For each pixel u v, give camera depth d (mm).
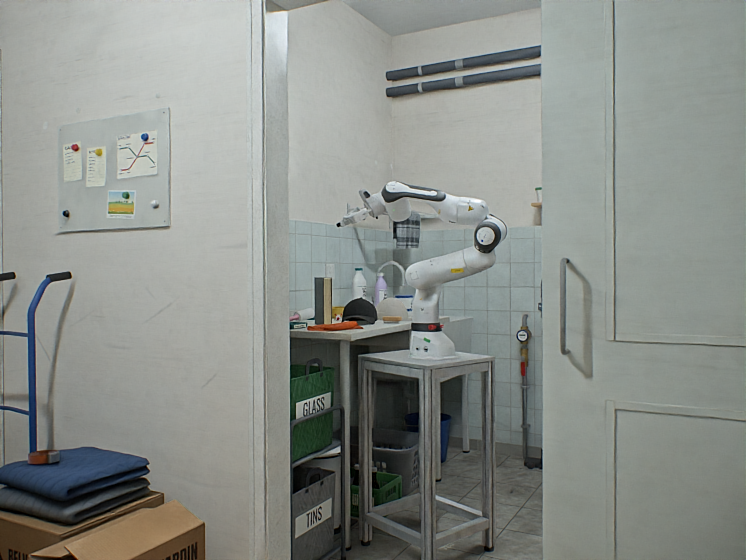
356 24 3948
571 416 1552
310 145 3499
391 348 3725
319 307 2960
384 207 2665
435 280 2564
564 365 1559
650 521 1470
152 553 1797
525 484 3442
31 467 2067
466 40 4120
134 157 2327
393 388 4386
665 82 1449
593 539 1530
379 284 3612
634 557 1487
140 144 2312
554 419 1572
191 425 2221
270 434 2077
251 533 2080
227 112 2135
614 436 1503
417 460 3480
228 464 2144
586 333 1534
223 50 2141
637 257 1479
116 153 2372
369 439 2680
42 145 2595
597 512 1525
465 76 4031
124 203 2354
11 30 2686
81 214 2467
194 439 2215
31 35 2623
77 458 2147
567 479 1558
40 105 2599
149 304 2314
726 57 1391
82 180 2463
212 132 2167
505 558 2553
